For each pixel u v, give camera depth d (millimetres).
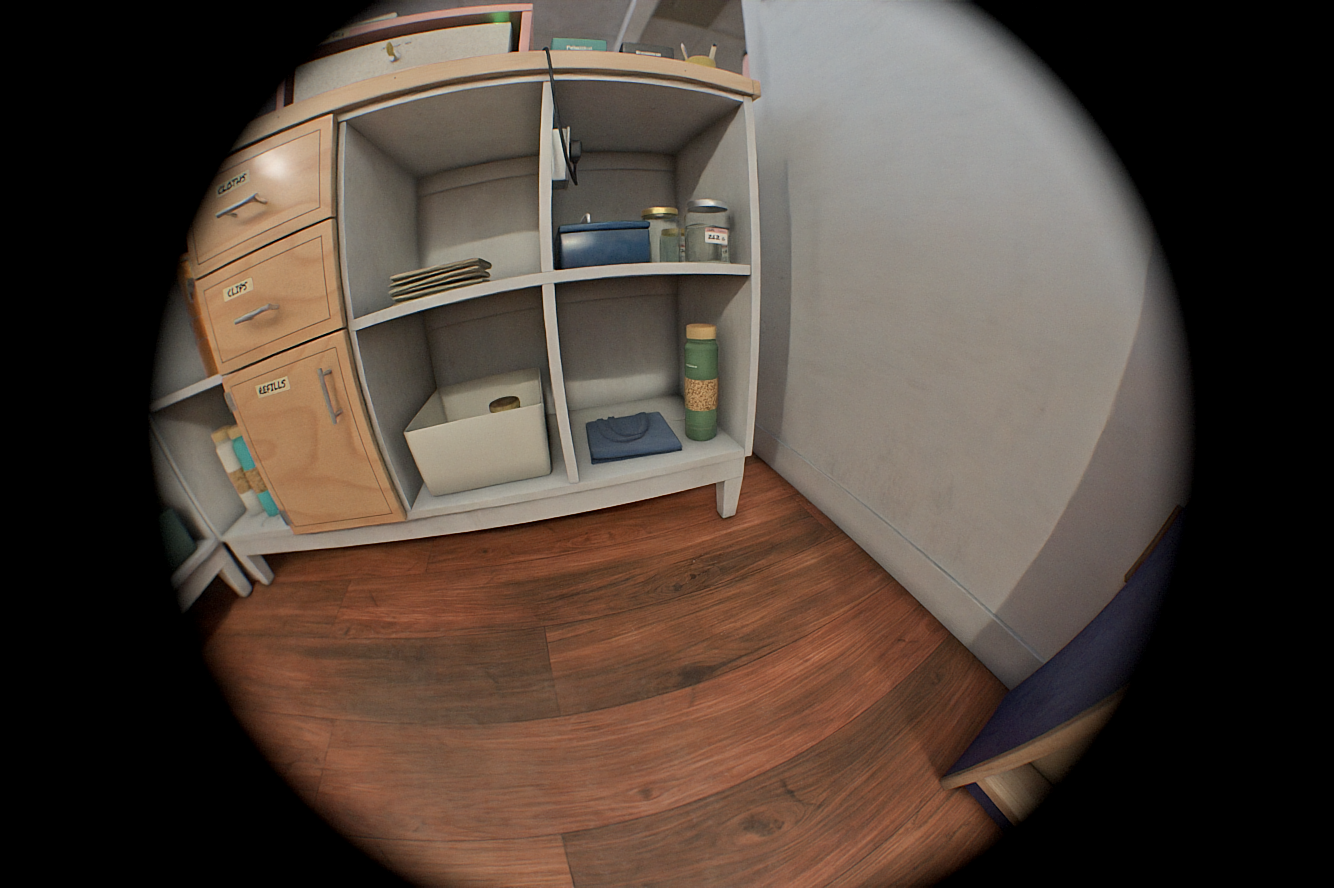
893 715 315
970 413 402
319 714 222
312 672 281
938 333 435
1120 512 157
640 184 746
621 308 883
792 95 510
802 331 792
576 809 231
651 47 326
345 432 392
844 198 531
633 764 304
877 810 189
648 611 578
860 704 351
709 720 372
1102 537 178
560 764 292
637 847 188
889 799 197
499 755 285
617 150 666
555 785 260
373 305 417
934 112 261
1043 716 125
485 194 617
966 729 242
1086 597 186
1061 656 181
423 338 682
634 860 172
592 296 836
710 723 367
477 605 551
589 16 1160
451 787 216
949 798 163
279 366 291
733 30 1335
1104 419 180
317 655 317
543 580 637
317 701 240
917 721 290
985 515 381
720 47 1583
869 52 285
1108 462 177
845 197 527
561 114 426
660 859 174
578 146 428
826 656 451
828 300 679
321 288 290
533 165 622
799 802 230
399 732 263
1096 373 184
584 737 339
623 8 1116
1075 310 195
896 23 206
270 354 275
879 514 636
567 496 634
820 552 688
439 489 557
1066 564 226
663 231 695
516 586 613
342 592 480
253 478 360
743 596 602
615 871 157
